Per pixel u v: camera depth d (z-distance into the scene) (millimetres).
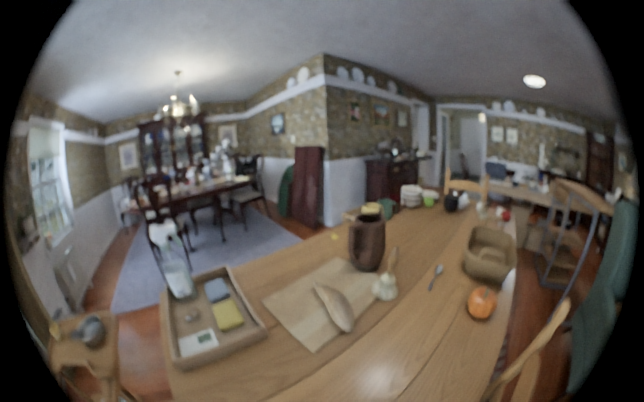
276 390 272
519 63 1129
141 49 916
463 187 1259
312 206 2663
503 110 2746
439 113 4050
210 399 220
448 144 5636
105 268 1516
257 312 491
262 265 717
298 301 531
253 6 965
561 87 909
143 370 594
